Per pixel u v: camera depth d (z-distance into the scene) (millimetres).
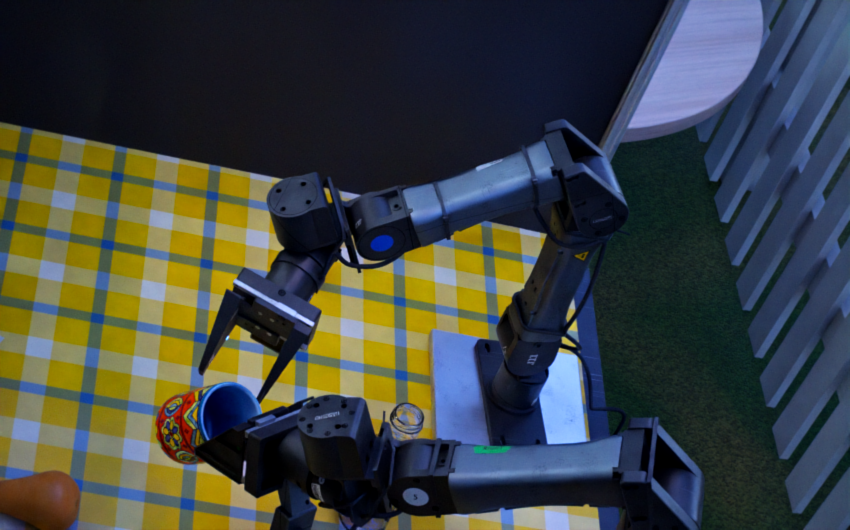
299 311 1989
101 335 2250
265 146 2505
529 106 2466
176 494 2114
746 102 3855
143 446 2149
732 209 3868
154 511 2088
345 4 2337
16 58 2383
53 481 1991
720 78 2955
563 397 2391
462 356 2389
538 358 2260
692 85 2916
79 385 2184
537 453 1776
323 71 2414
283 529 1900
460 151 2520
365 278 2461
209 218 2452
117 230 2384
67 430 2131
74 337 2234
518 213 2606
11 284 2263
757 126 3782
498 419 2315
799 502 3329
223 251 2416
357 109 2462
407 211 2029
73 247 2339
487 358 2385
